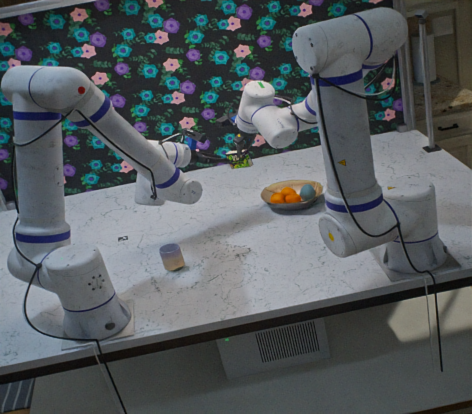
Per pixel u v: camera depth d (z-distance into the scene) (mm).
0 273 2567
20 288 2434
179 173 2235
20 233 2059
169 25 2872
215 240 2523
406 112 3164
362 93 1754
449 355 2658
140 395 2745
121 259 2509
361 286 2087
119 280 2368
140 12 2834
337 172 1882
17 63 2860
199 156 2445
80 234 2766
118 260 2506
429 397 2470
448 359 2638
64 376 2942
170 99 3032
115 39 2870
